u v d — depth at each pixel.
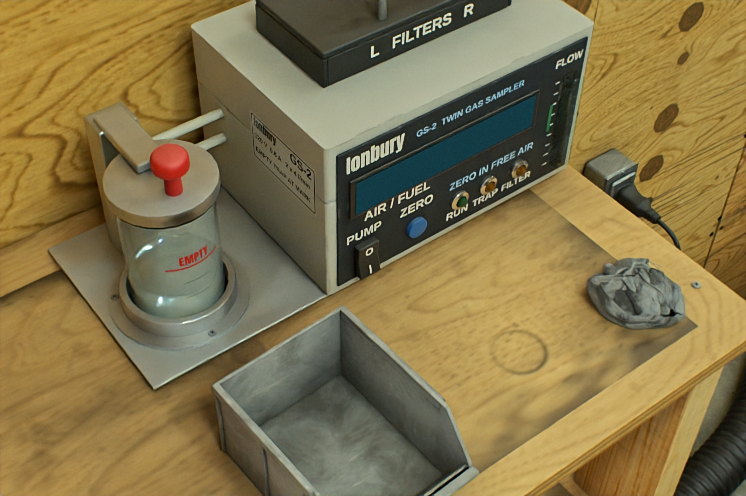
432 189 0.850
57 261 0.878
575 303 0.863
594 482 1.101
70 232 0.909
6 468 0.752
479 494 0.743
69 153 0.883
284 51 0.818
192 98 0.929
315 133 0.760
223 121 0.873
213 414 0.785
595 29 1.241
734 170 1.710
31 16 0.788
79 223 0.916
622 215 0.933
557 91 0.876
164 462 0.757
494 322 0.849
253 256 0.885
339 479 0.745
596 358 0.826
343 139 0.756
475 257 0.896
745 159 1.709
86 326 0.840
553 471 0.757
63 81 0.838
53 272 0.877
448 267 0.888
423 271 0.885
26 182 0.874
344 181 0.776
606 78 1.318
